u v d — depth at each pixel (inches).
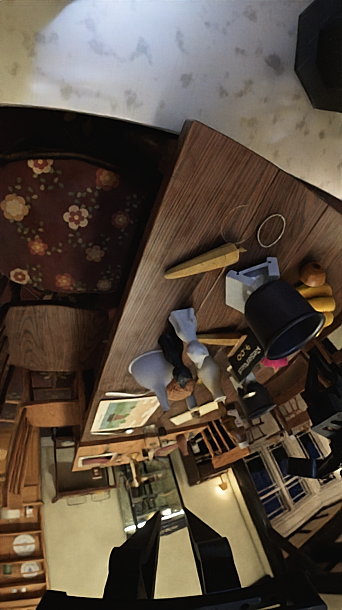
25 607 45.56
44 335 30.45
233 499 112.46
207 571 3.47
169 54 8.86
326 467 8.79
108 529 84.66
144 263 13.11
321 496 144.50
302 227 14.25
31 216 19.28
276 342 14.52
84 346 34.42
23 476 42.34
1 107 22.92
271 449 173.69
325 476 8.84
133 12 7.10
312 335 13.21
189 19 7.71
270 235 14.06
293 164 14.97
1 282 21.89
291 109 11.96
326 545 88.62
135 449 47.53
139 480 46.43
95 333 32.99
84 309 29.38
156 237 12.11
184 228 12.16
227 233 13.11
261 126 12.56
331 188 17.27
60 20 6.66
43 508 82.09
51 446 105.09
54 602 2.79
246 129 12.56
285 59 9.62
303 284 18.51
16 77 7.89
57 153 16.86
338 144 14.29
